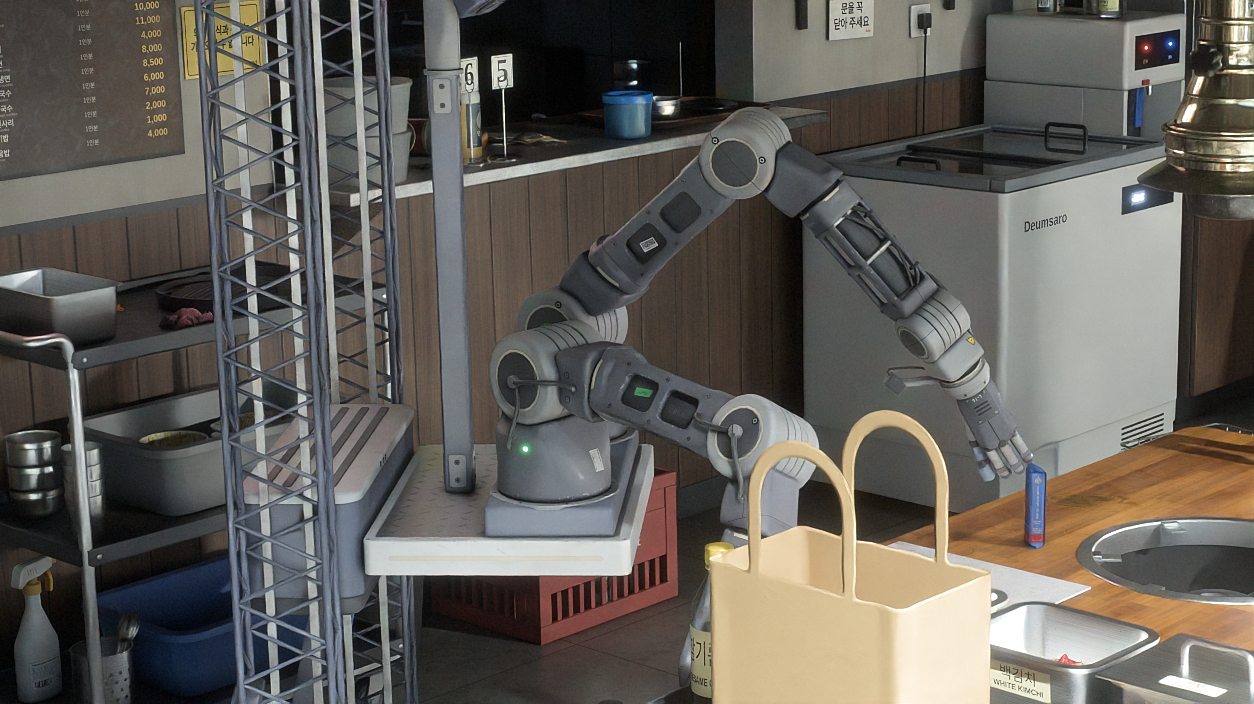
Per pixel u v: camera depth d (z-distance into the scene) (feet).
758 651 7.337
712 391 9.107
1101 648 7.940
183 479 14.393
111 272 15.372
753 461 8.824
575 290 10.483
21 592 15.216
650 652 16.676
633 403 9.385
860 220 9.982
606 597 17.352
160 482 14.391
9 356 13.779
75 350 13.750
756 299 20.038
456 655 16.706
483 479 10.576
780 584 7.224
